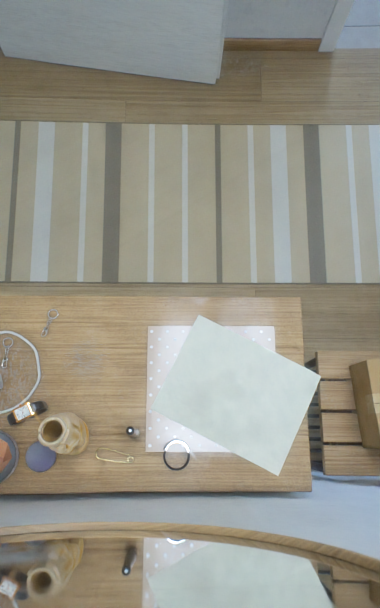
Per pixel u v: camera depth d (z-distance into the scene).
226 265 1.929
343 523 0.732
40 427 0.838
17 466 0.995
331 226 1.972
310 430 1.808
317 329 1.888
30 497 1.037
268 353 1.050
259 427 1.018
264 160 2.026
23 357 1.040
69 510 0.855
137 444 1.008
